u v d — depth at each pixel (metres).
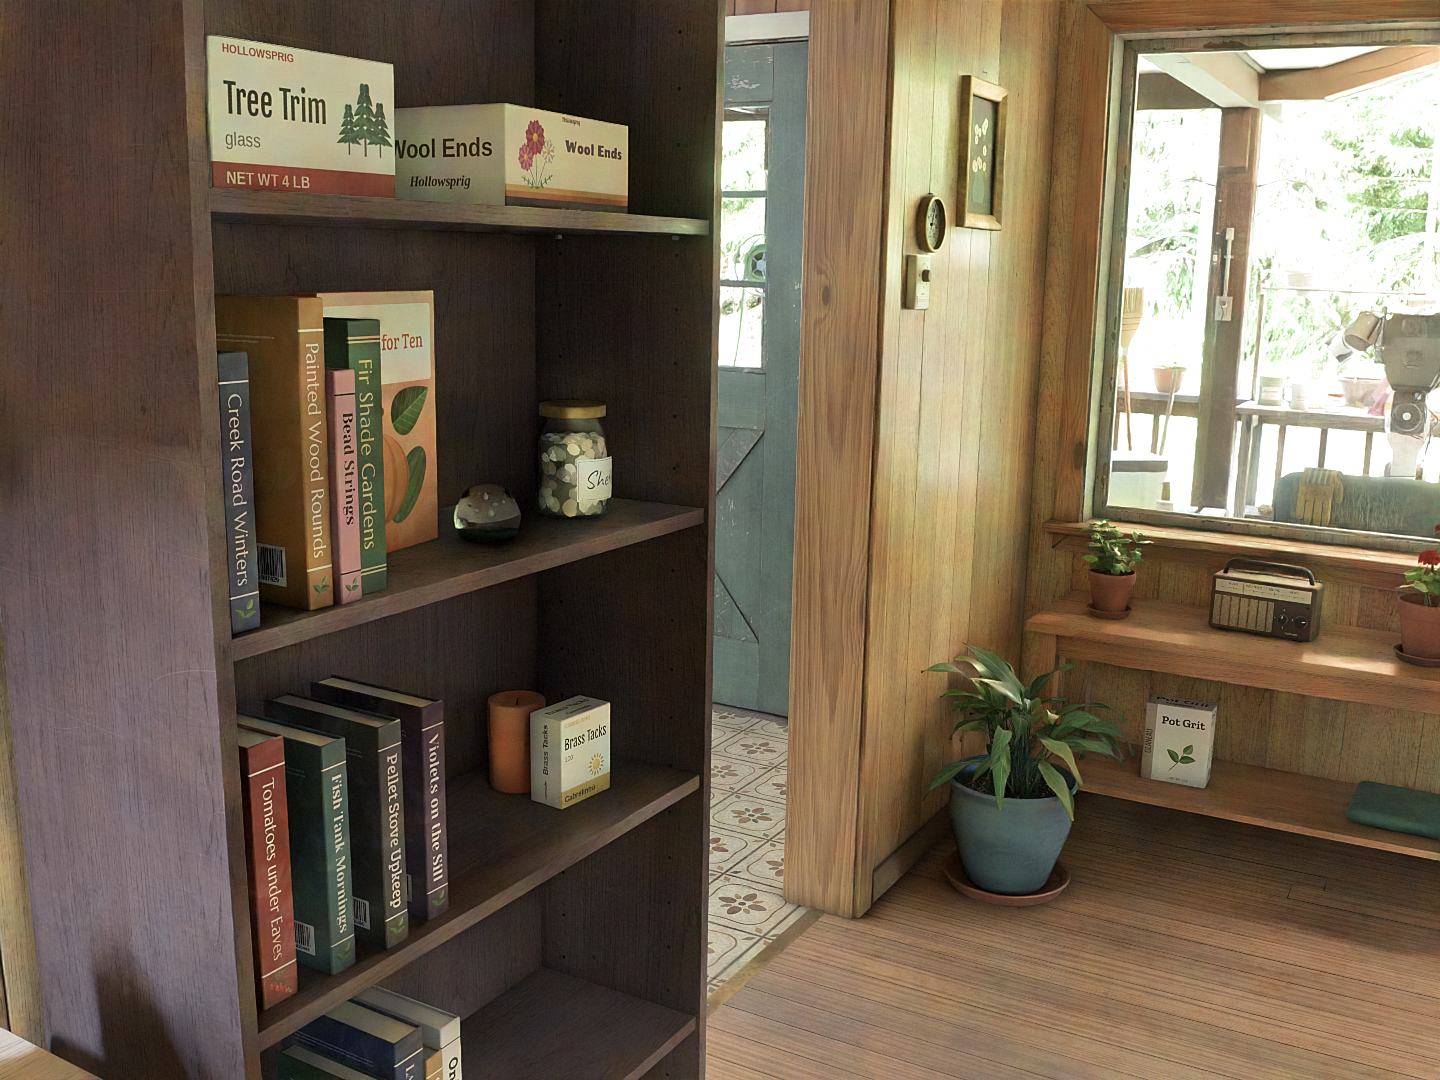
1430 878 3.261
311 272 1.418
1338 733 3.510
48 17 1.017
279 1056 1.356
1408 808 3.176
